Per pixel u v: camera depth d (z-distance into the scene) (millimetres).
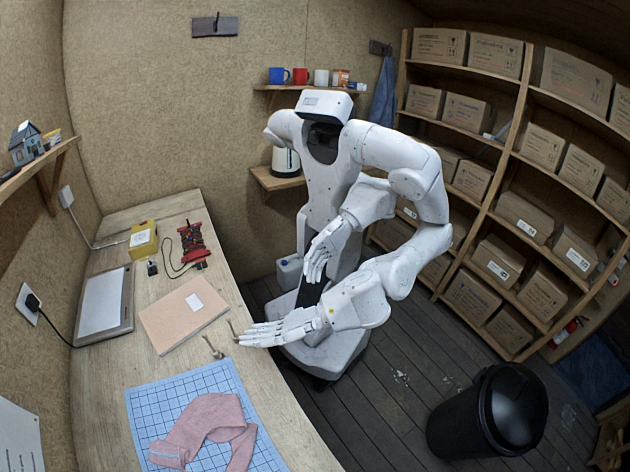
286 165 1117
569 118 652
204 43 737
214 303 572
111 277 585
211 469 256
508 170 1218
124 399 326
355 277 409
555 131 789
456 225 1476
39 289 318
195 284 617
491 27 812
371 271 403
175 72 755
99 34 430
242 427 334
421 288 1807
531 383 519
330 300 393
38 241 355
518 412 446
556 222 959
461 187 1275
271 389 418
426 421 942
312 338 942
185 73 784
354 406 1065
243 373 442
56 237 459
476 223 1188
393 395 1106
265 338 407
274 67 889
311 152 582
